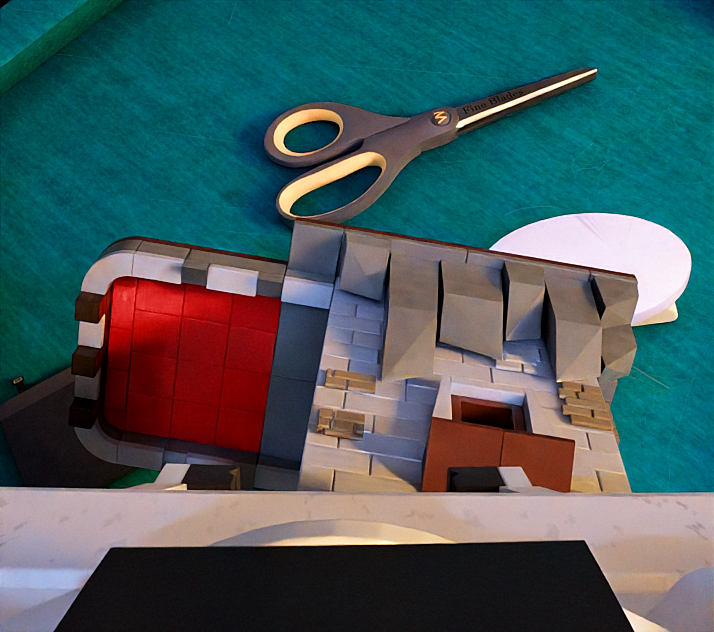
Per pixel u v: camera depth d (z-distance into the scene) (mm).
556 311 330
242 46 705
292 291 352
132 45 723
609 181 607
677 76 637
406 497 167
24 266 643
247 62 697
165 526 152
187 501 163
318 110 652
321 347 370
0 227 661
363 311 338
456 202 616
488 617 58
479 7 690
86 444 380
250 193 643
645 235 521
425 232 609
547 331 333
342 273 346
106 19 740
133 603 61
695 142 611
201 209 643
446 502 164
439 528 153
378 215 620
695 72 636
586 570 64
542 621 58
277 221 629
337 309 336
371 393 289
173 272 351
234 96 684
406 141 625
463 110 634
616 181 606
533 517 158
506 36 674
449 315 327
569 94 643
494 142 633
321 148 638
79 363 359
